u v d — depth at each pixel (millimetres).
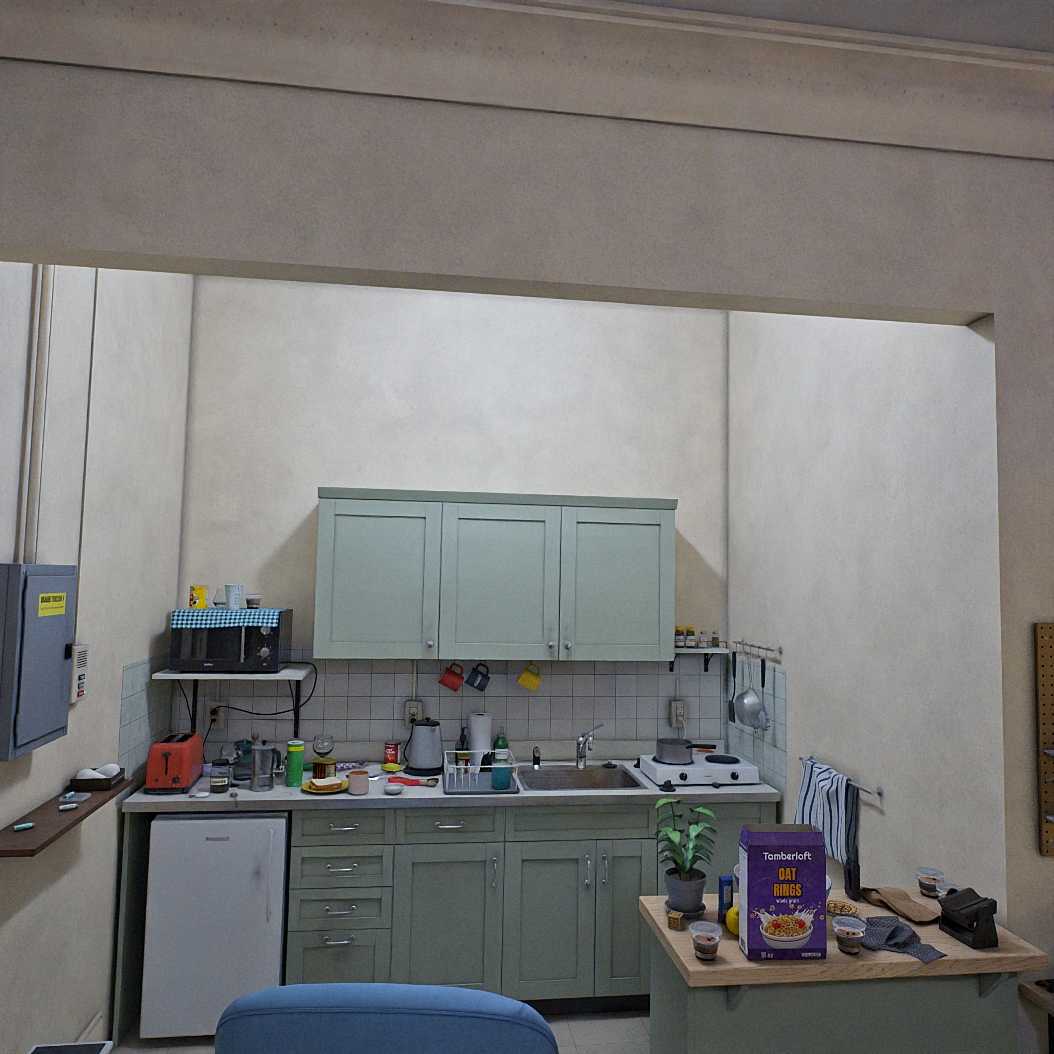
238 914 3018
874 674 2701
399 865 3132
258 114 1956
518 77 2021
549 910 3204
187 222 1916
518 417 3927
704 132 2108
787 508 3377
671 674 3939
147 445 3196
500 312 3951
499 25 1955
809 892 1866
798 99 2115
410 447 3847
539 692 3847
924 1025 1960
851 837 2798
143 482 3163
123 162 1906
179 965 2979
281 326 3805
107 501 2804
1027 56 2074
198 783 3269
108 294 2758
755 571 3678
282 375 3790
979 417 2230
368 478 3811
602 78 2045
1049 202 2231
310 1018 1448
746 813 3330
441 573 3508
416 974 3120
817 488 3127
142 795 3080
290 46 1945
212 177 1931
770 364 3585
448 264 1993
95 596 2725
